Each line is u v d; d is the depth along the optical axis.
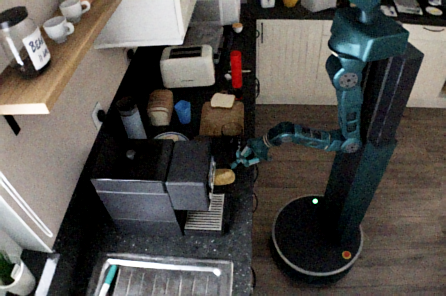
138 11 1.148
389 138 1.278
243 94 1.767
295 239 1.910
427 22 2.242
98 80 1.347
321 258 1.818
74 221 1.136
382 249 2.068
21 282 0.863
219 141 1.555
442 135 2.685
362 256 2.051
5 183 0.807
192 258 1.179
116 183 1.018
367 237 2.137
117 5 1.025
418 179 2.408
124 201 1.090
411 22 2.261
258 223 2.275
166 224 1.178
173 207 1.095
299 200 2.085
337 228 1.818
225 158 1.485
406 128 2.767
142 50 1.822
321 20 2.362
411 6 2.325
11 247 0.968
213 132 1.570
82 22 0.919
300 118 2.925
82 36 0.860
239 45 2.091
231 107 1.660
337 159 1.619
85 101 1.245
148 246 1.224
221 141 1.554
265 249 2.144
